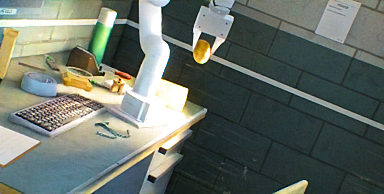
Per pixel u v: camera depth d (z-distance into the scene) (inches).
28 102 74.06
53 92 79.24
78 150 65.04
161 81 99.79
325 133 120.22
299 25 118.84
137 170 86.51
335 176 120.82
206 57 86.97
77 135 69.22
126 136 74.13
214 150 127.13
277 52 120.72
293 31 119.31
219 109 125.63
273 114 122.60
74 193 54.93
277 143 123.17
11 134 62.36
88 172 60.48
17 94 75.46
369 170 118.86
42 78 81.04
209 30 84.67
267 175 124.64
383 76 115.83
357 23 115.85
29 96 76.35
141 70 81.63
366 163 118.84
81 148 65.89
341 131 119.32
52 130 66.34
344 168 120.12
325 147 120.59
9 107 70.12
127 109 81.73
